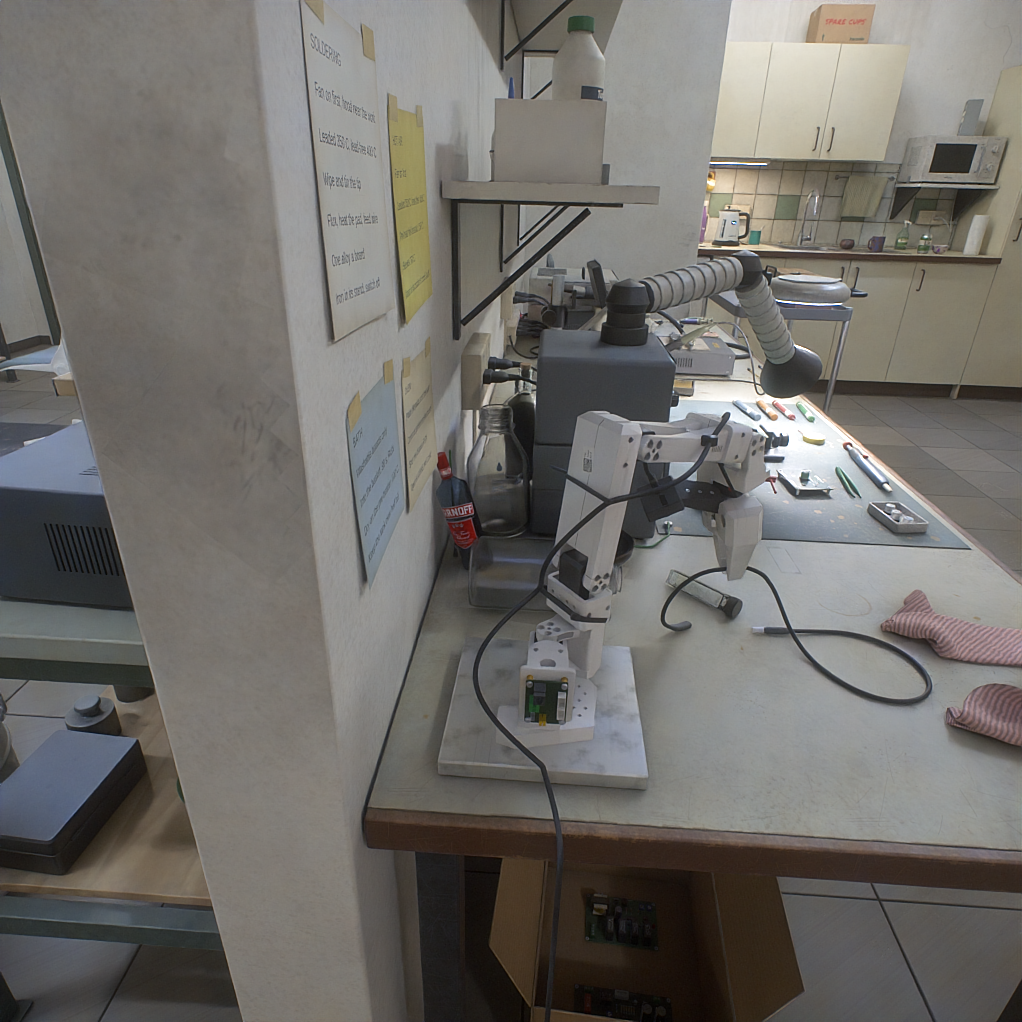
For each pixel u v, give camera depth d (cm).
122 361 34.4
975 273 418.8
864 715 62.8
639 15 266.3
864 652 71.5
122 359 34.4
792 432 136.5
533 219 300.8
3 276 495.5
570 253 306.0
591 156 74.1
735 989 95.2
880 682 67.1
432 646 70.5
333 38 37.2
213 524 38.3
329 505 40.7
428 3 63.1
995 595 82.4
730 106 410.9
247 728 45.0
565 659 54.7
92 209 31.3
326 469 39.8
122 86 29.1
